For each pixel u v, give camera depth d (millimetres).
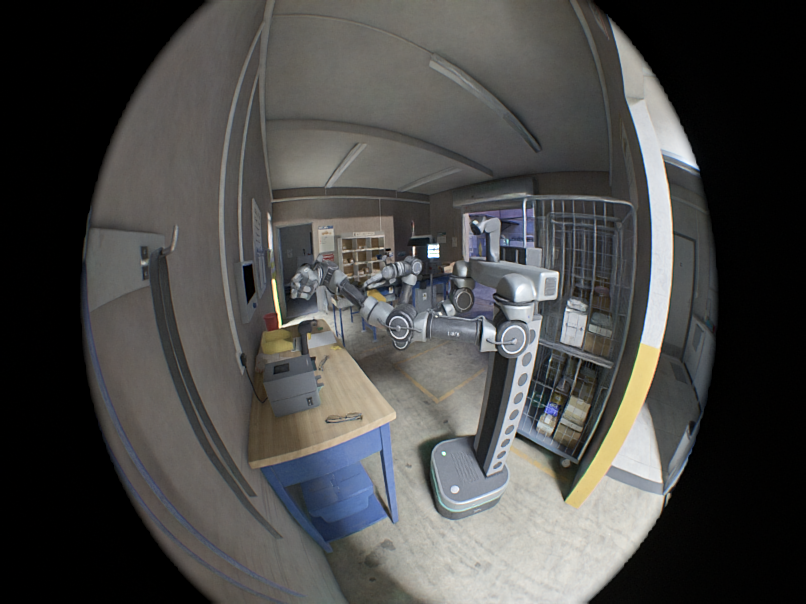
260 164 1629
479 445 1058
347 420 631
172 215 196
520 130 1955
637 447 544
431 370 2588
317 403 670
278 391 586
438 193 6262
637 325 512
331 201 4930
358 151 2895
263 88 836
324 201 4827
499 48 793
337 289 736
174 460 98
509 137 2286
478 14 517
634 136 261
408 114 2031
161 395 125
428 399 2069
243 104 567
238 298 762
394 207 5997
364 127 2233
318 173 3741
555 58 603
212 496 151
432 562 614
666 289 264
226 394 420
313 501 654
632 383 437
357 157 3275
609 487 498
